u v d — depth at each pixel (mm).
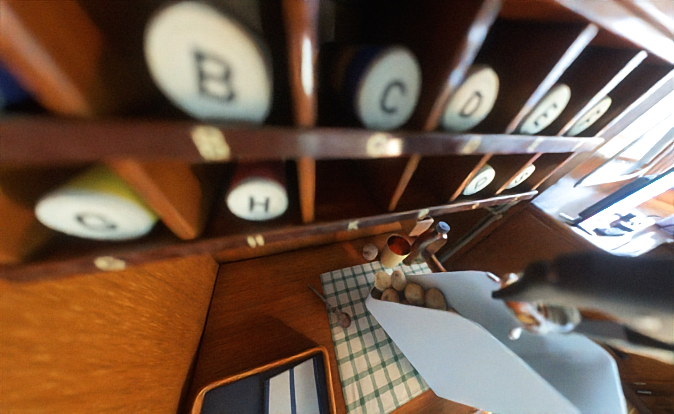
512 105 157
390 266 542
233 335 386
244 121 103
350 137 111
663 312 82
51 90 66
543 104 168
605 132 707
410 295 369
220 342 374
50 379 153
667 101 621
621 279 91
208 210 166
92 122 71
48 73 63
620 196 784
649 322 89
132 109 95
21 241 113
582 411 185
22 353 139
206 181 169
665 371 935
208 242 141
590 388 193
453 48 105
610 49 160
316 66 205
